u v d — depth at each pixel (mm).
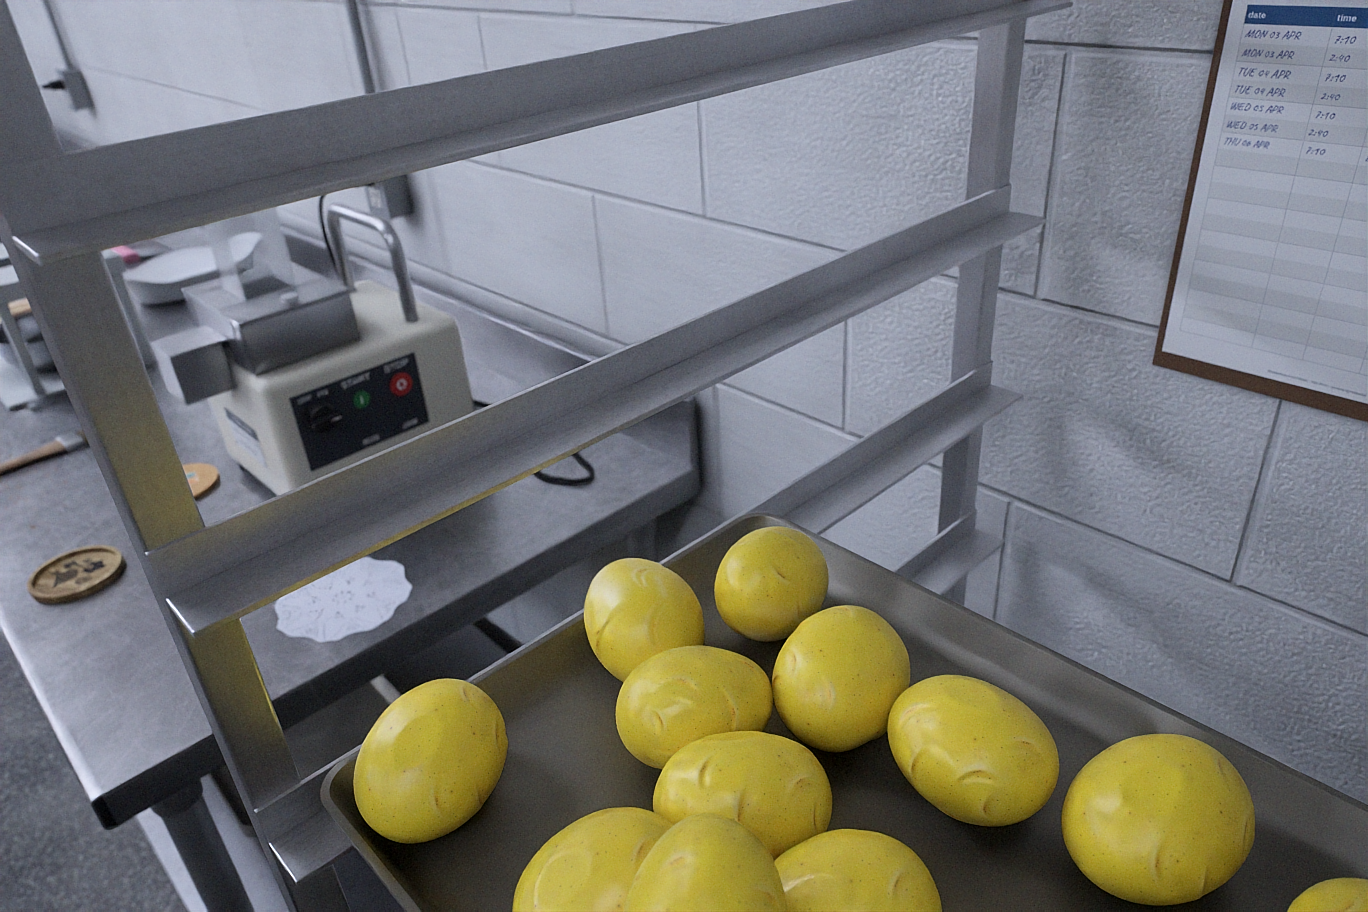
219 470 1349
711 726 464
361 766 459
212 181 364
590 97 468
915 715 455
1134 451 827
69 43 2698
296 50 1690
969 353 832
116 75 2499
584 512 1199
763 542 551
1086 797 419
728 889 328
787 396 1118
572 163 1242
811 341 1056
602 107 454
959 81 812
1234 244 699
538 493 1244
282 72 1766
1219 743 469
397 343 1205
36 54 3011
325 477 438
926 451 766
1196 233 715
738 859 336
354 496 451
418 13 1365
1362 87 609
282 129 375
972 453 884
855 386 1034
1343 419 698
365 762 458
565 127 426
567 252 1328
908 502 1044
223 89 2005
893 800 478
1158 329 771
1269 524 767
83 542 1213
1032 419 889
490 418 490
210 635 427
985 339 829
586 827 403
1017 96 736
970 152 758
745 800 412
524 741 527
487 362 1574
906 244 695
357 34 1470
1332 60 614
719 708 466
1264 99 650
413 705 471
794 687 481
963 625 561
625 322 1293
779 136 976
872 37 591
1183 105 694
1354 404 685
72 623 1073
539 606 1862
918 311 935
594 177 1220
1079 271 800
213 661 432
